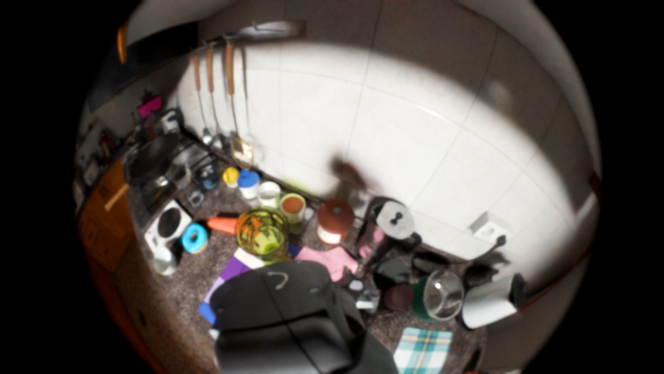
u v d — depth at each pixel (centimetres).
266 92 35.7
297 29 22.4
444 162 28.9
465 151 25.3
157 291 56.8
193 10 11.7
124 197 59.6
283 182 55.5
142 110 48.5
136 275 50.0
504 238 25.5
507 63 11.2
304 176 50.1
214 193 50.9
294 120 38.2
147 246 26.9
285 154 47.5
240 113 44.4
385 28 18.2
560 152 10.0
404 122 28.0
